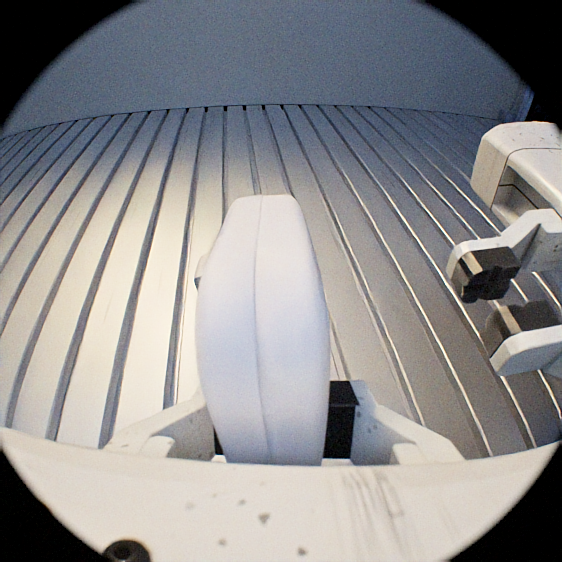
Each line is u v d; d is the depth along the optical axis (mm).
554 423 191
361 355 232
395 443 61
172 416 66
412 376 221
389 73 616
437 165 472
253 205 79
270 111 613
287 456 57
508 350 69
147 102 600
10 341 225
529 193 113
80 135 527
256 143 493
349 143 511
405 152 498
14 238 316
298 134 527
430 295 277
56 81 515
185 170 423
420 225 352
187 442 67
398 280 305
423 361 230
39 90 515
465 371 224
